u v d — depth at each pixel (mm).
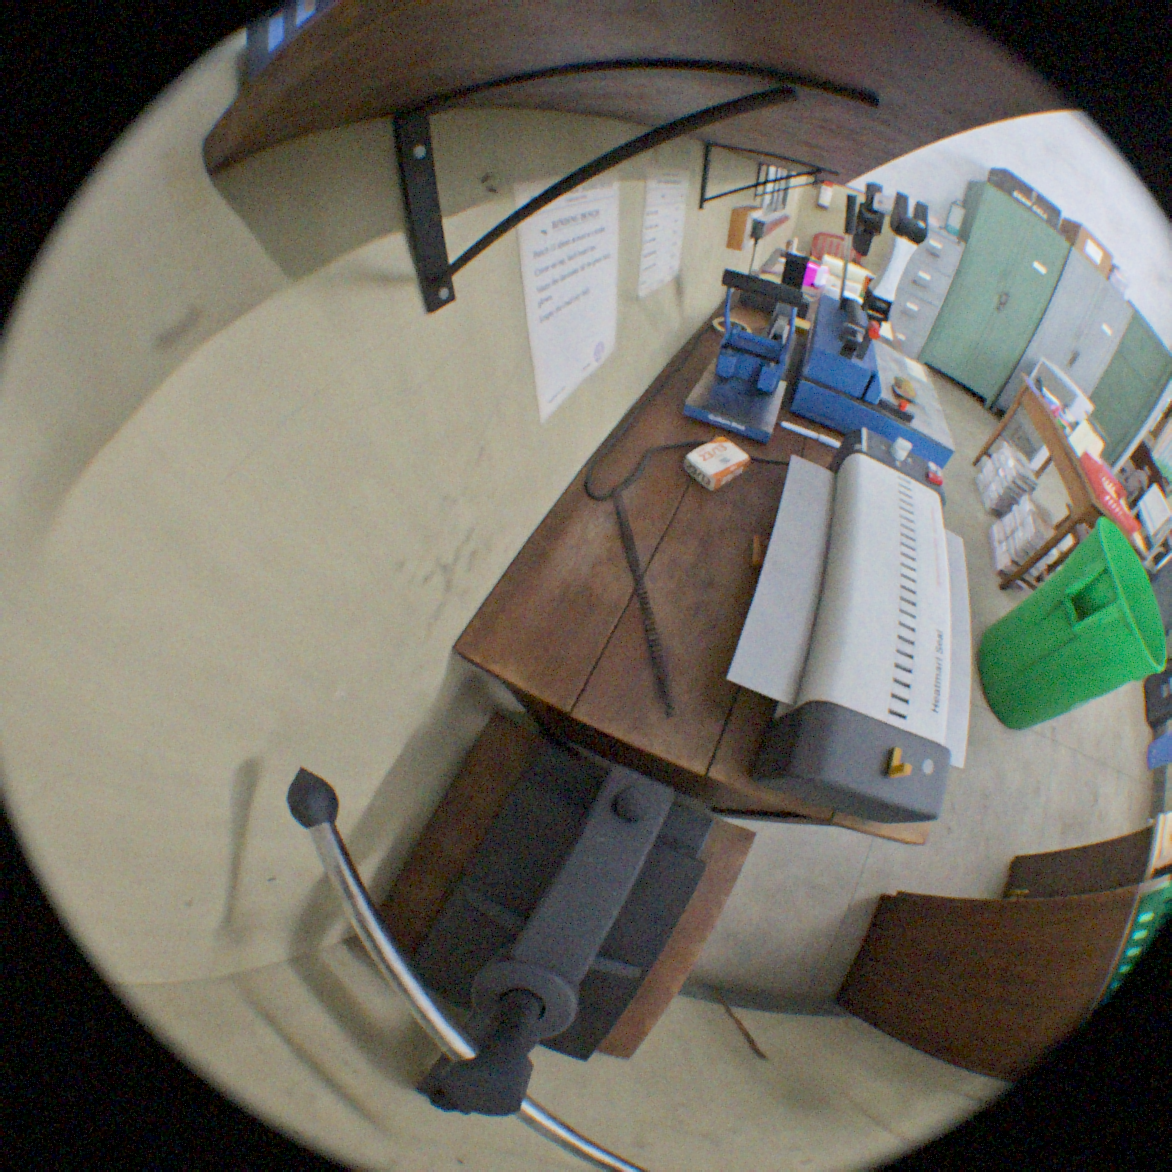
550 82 81
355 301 158
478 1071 72
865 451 450
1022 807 837
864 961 626
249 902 164
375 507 245
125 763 80
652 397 659
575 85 96
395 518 269
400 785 397
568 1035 243
